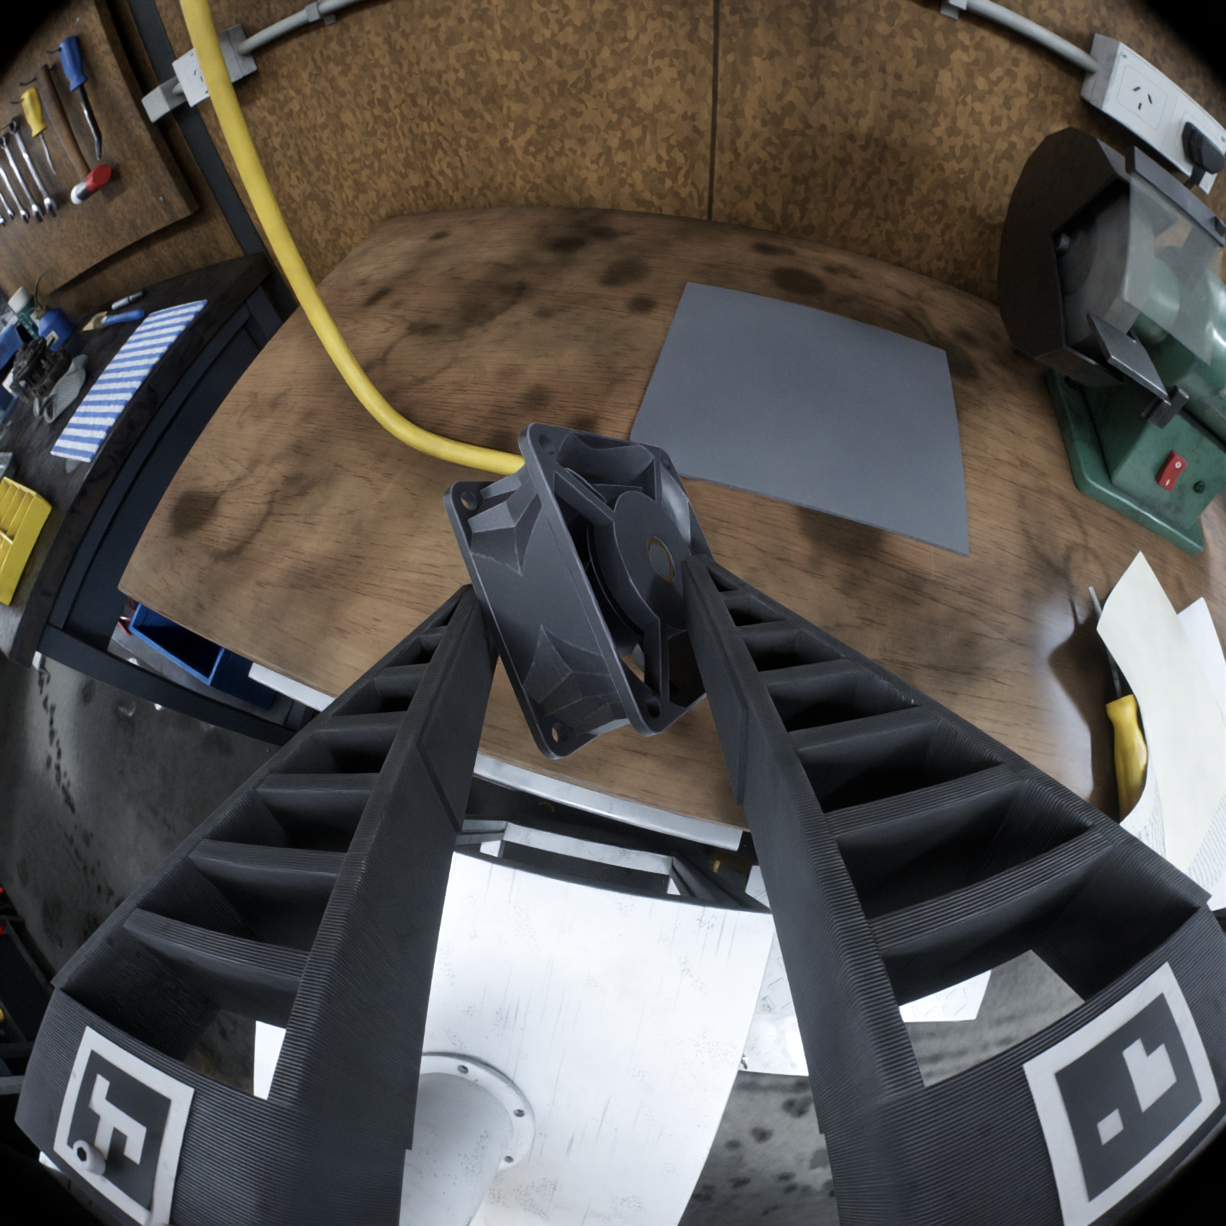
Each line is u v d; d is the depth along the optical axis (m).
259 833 0.057
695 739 0.246
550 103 0.326
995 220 0.288
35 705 1.261
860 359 0.328
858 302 0.359
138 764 1.161
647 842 1.049
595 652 0.091
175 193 0.382
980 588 0.262
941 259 0.355
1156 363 0.181
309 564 0.297
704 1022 0.302
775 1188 0.669
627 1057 0.295
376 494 0.312
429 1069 0.285
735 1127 0.768
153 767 1.157
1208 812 0.179
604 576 0.104
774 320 0.346
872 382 0.319
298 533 0.306
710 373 0.326
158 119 0.276
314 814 0.059
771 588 0.271
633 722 0.089
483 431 0.323
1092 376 0.201
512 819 1.041
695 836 0.309
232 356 0.626
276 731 0.910
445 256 0.417
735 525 0.286
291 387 0.364
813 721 0.069
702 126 0.321
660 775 0.241
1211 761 0.193
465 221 0.445
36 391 0.506
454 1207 0.144
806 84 0.251
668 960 0.323
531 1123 0.266
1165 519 0.252
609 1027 0.305
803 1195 0.645
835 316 0.348
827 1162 0.686
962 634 0.253
